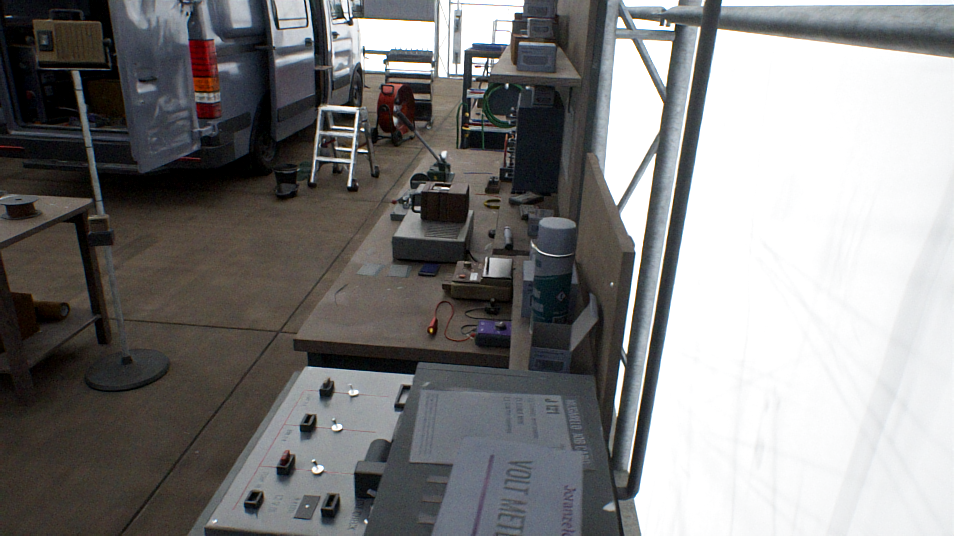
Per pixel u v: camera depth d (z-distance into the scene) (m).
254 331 3.678
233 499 1.220
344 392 1.567
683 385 1.867
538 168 2.114
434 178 3.248
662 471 2.067
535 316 1.132
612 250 0.955
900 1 0.900
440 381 0.890
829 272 1.058
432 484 0.699
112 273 3.036
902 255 0.859
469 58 4.710
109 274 3.033
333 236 5.196
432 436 0.775
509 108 4.471
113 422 2.854
